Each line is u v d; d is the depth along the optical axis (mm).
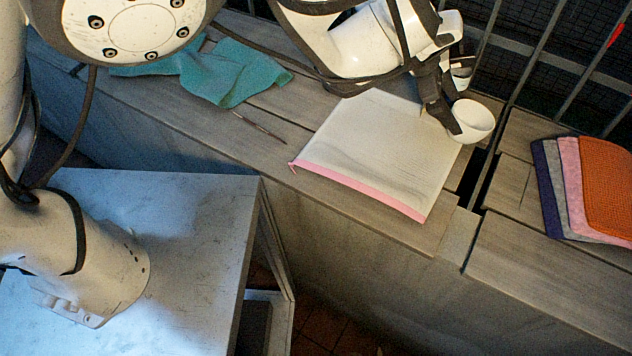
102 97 1028
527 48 758
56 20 142
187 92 904
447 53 610
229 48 963
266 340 1265
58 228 410
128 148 1316
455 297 770
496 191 715
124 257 551
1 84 218
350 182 715
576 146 715
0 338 536
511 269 623
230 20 1079
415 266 756
